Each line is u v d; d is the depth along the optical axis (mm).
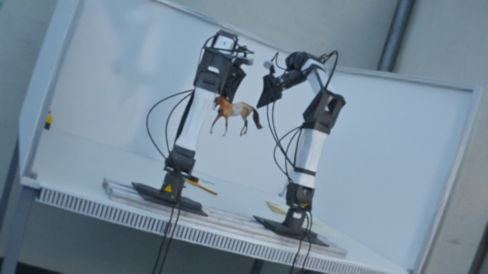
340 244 2213
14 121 2693
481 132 2657
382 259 2180
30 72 2686
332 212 2670
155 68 2731
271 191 3065
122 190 1683
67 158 1996
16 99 2680
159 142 2796
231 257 3265
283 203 2853
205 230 1682
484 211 2755
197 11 2741
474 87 2053
